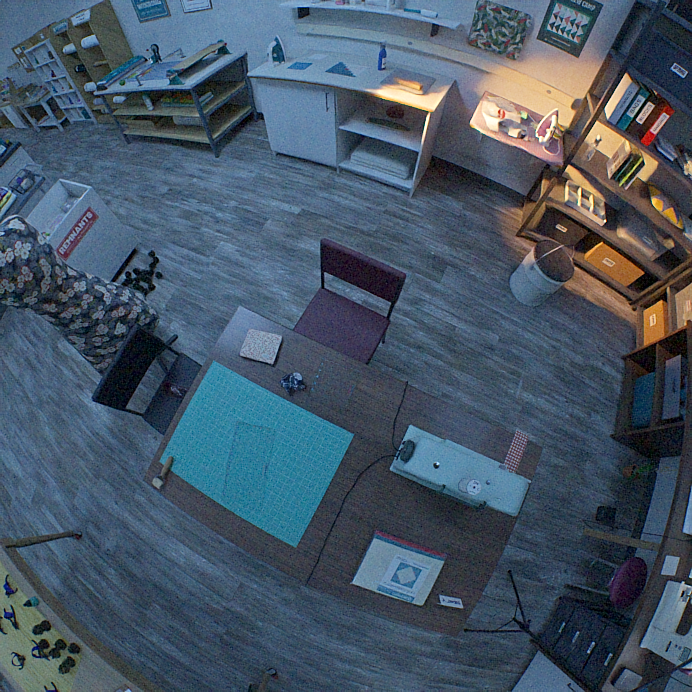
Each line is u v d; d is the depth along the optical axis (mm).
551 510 1621
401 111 2030
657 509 1379
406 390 1130
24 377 1923
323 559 942
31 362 1967
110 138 2965
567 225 1952
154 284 2135
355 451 1064
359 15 1472
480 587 887
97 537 1557
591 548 1503
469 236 2269
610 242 1870
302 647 1381
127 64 2026
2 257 681
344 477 1036
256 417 1100
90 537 1552
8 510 1538
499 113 1506
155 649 1305
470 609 859
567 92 1336
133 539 1576
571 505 1620
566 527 1574
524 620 1168
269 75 1698
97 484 1682
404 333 2013
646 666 619
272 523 980
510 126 1487
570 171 1856
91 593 1404
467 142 2159
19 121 3442
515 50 1251
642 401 1661
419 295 2100
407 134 2015
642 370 1842
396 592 867
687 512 869
